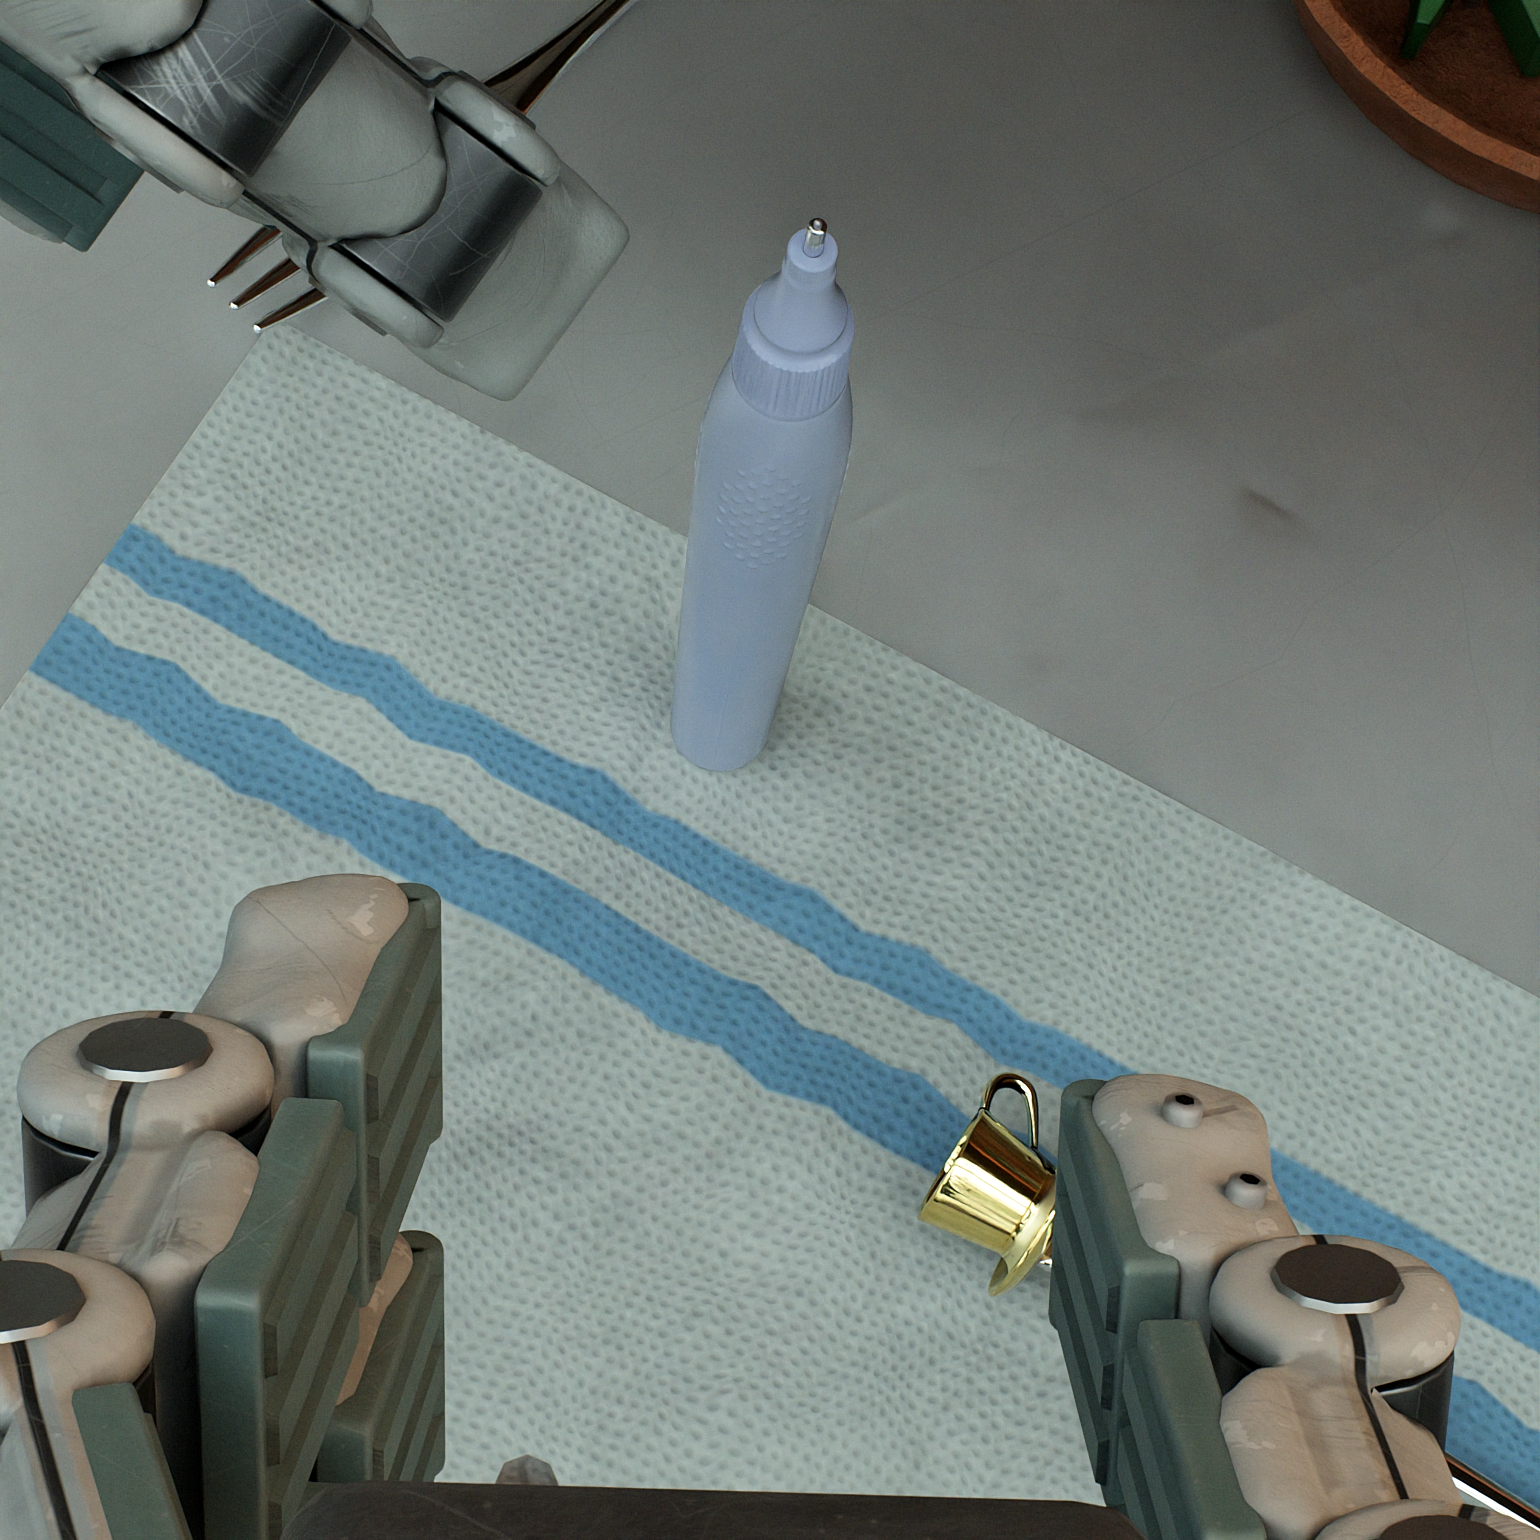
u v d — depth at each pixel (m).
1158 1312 0.231
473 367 0.322
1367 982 0.496
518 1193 0.475
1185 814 0.502
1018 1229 0.462
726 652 0.457
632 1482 0.465
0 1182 0.471
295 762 0.494
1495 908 0.502
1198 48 0.546
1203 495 0.520
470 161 0.296
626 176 0.531
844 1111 0.484
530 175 0.303
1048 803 0.501
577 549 0.508
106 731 0.494
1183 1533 0.205
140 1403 0.188
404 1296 0.250
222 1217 0.204
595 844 0.492
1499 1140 0.489
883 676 0.505
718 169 0.532
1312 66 0.546
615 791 0.495
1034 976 0.492
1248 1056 0.491
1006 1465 0.469
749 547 0.426
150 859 0.488
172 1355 0.201
